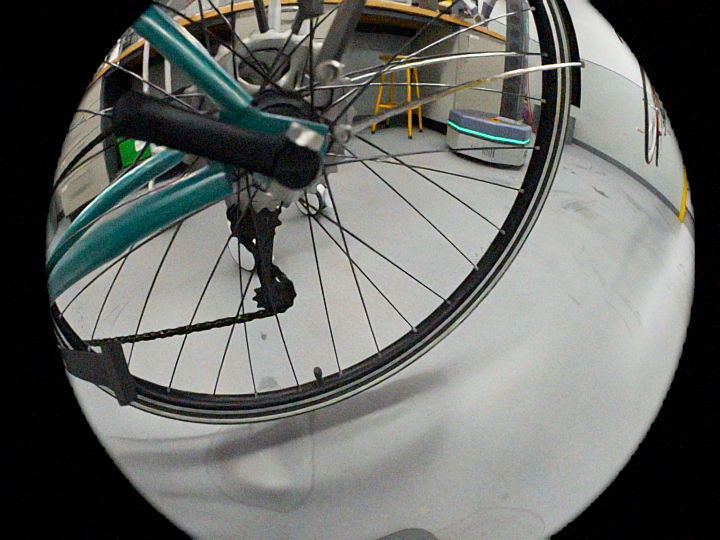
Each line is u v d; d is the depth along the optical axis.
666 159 1.345
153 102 0.053
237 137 0.071
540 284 0.617
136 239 0.083
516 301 0.573
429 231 0.804
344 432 0.356
